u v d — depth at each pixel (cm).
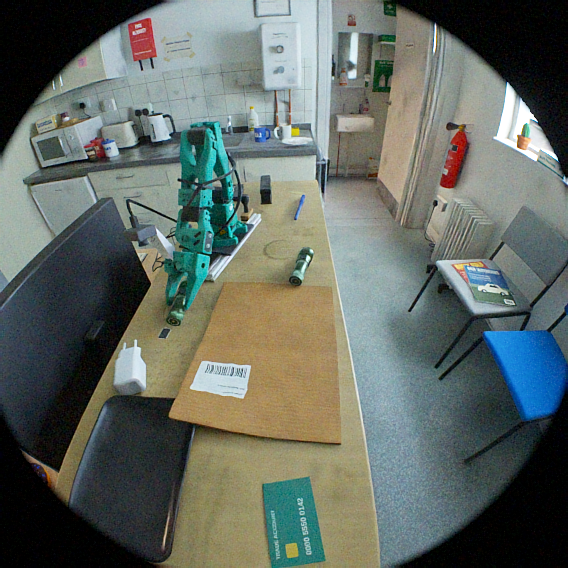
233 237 59.4
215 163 47.3
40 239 195.2
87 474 27.6
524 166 124.9
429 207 241.8
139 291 68.9
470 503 92.2
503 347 99.7
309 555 22.4
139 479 27.9
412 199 237.5
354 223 268.4
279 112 195.2
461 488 98.0
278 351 40.6
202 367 38.2
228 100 190.2
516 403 83.3
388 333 164.1
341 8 240.3
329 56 168.6
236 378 37.0
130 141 194.7
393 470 107.7
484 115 152.3
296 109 193.2
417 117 201.6
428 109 189.0
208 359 39.5
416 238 243.1
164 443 31.1
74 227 47.1
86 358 48.9
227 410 33.3
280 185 92.1
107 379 38.4
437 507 94.0
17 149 161.6
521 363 93.2
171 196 184.8
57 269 42.4
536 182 117.6
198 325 46.0
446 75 167.7
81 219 49.6
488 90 141.8
